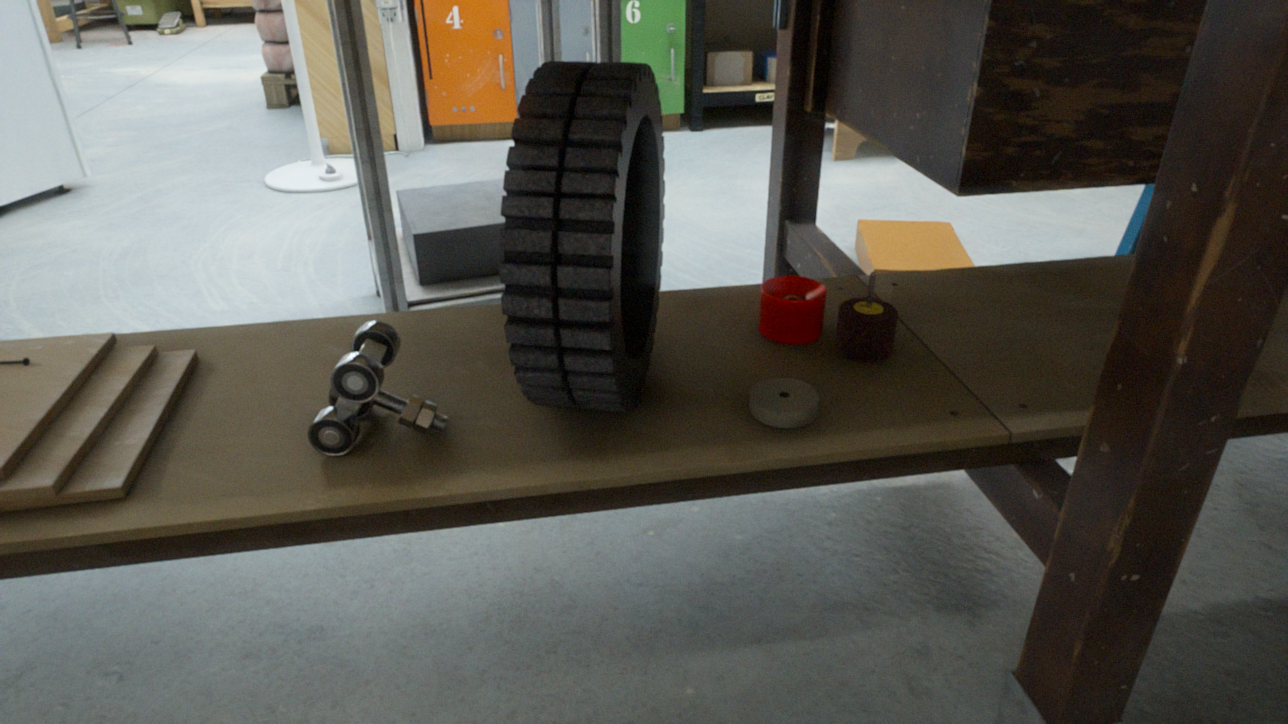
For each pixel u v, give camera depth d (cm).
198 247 217.0
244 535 69.6
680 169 272.9
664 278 197.1
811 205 140.0
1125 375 63.3
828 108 128.3
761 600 108.1
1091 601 69.5
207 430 78.5
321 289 193.5
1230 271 55.4
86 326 178.1
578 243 62.3
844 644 101.7
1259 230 54.2
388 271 147.3
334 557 115.8
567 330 65.0
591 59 295.9
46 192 258.0
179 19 548.1
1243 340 58.3
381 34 276.3
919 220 229.5
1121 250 160.5
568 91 66.4
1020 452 79.5
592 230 63.3
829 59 126.1
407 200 169.6
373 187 139.5
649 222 87.4
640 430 77.8
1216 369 59.1
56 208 244.9
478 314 99.3
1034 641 78.0
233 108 355.4
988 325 95.6
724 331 94.9
